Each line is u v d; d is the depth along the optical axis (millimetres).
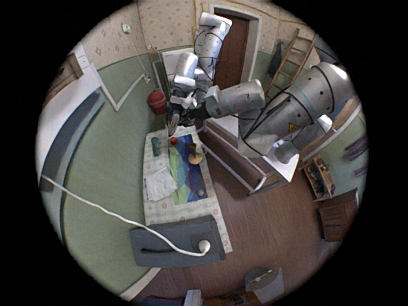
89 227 130
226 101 276
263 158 596
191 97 337
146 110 875
